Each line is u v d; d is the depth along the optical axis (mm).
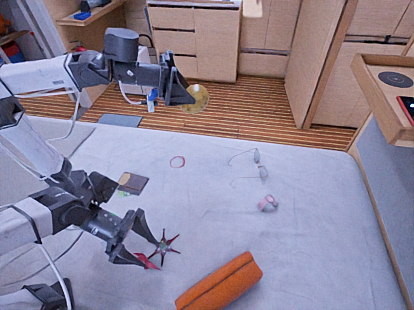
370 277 628
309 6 1777
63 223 428
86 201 478
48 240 703
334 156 937
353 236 707
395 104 562
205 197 804
